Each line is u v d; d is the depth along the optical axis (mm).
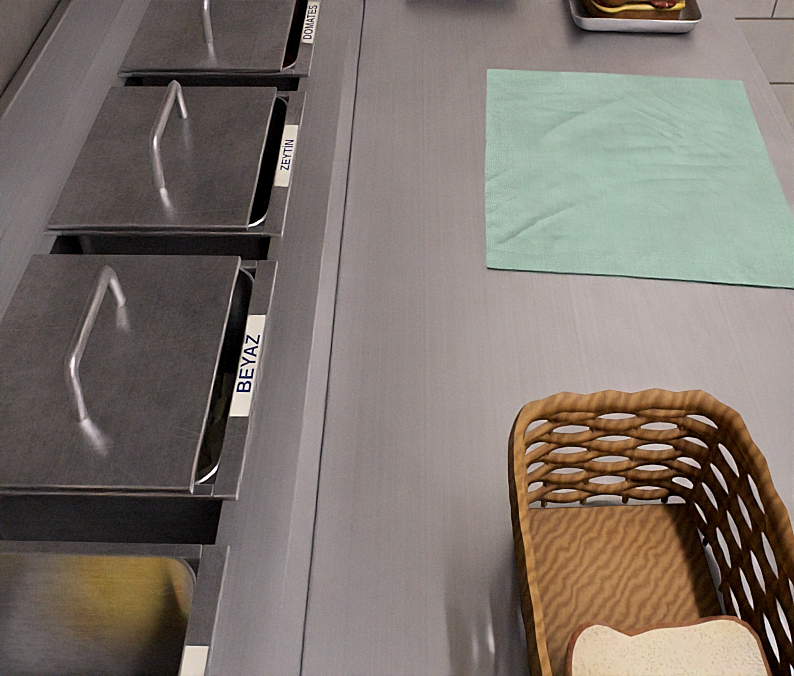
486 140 760
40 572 403
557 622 449
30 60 608
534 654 370
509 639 449
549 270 642
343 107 688
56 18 651
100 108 647
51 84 631
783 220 678
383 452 532
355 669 439
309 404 474
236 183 579
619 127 770
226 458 430
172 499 417
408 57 864
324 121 644
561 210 691
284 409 455
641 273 638
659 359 581
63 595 413
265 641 369
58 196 586
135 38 720
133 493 417
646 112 786
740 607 446
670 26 875
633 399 465
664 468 521
